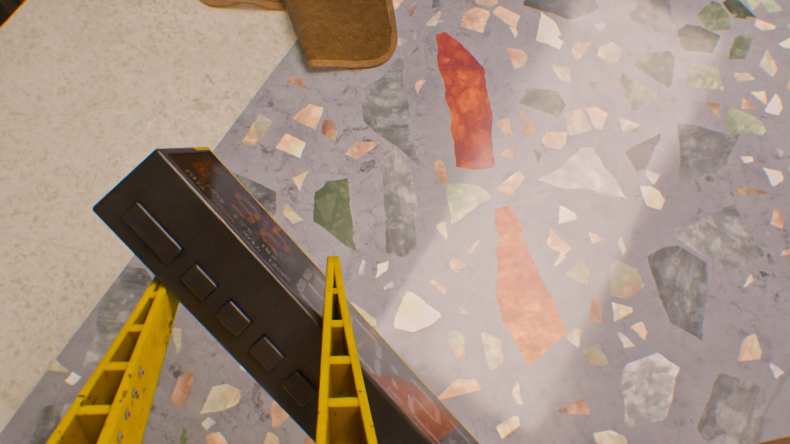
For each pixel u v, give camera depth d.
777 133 0.427
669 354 0.378
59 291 0.356
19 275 0.357
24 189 0.370
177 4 0.413
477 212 0.391
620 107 0.421
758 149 0.422
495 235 0.388
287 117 0.396
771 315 0.391
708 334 0.383
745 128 0.425
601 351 0.374
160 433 0.339
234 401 0.347
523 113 0.413
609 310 0.382
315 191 0.385
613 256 0.391
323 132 0.396
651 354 0.377
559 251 0.389
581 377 0.369
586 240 0.393
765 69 0.440
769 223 0.408
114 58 0.398
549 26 0.433
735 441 0.367
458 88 0.413
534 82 0.420
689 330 0.383
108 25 0.404
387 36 0.411
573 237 0.392
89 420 0.151
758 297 0.393
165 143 0.386
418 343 0.365
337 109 0.401
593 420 0.363
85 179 0.375
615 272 0.389
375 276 0.374
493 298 0.377
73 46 0.398
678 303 0.387
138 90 0.394
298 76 0.404
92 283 0.359
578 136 0.412
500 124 0.409
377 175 0.391
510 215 0.392
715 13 0.449
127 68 0.397
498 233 0.388
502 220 0.391
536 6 0.436
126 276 0.360
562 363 0.370
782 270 0.400
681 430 0.366
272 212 0.378
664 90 0.427
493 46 0.424
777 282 0.397
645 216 0.401
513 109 0.413
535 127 0.411
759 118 0.429
